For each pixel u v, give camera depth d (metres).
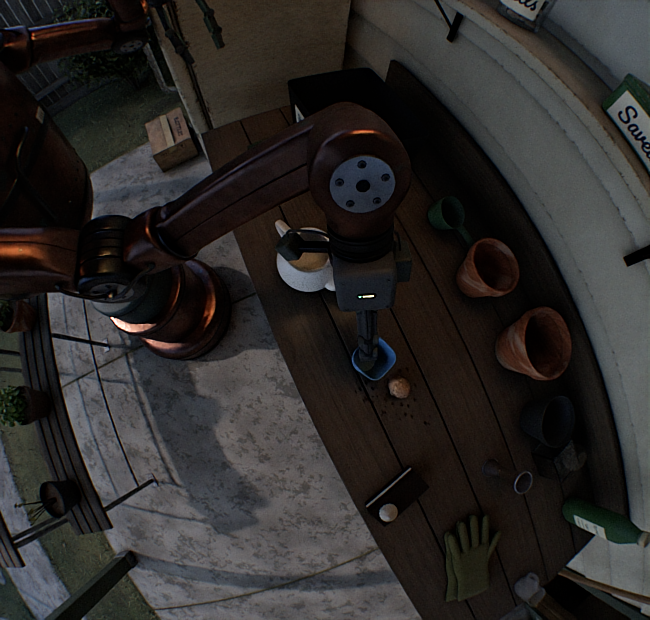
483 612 0.417
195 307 1.084
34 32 0.189
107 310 0.735
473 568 0.429
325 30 0.645
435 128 0.649
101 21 0.297
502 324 0.591
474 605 0.424
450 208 0.610
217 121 0.841
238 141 0.642
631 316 0.369
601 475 0.477
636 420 0.384
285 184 0.252
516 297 0.607
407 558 0.455
